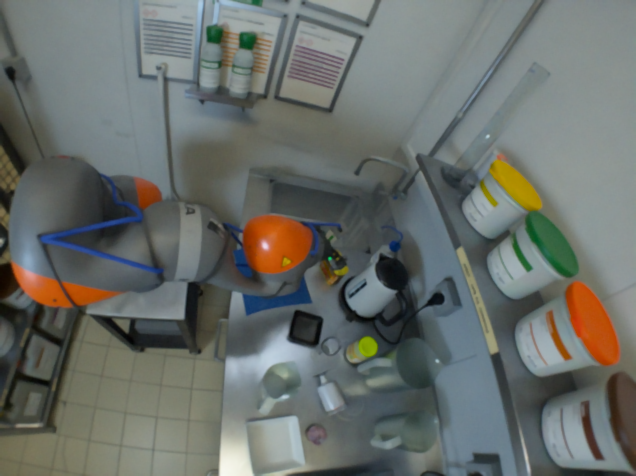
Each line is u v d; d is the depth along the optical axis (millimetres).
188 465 1082
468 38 705
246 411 633
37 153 988
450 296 698
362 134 1108
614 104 332
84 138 980
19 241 237
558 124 455
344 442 650
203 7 648
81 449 933
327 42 778
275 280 500
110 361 1243
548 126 480
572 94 415
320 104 977
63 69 714
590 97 377
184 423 1203
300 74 872
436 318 798
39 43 614
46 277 263
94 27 629
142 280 354
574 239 417
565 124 438
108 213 410
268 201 1094
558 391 336
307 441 628
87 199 296
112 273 323
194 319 1371
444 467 586
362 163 928
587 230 391
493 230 493
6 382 662
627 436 174
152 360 1336
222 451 554
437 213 838
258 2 659
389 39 771
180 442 1138
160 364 1340
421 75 878
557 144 460
